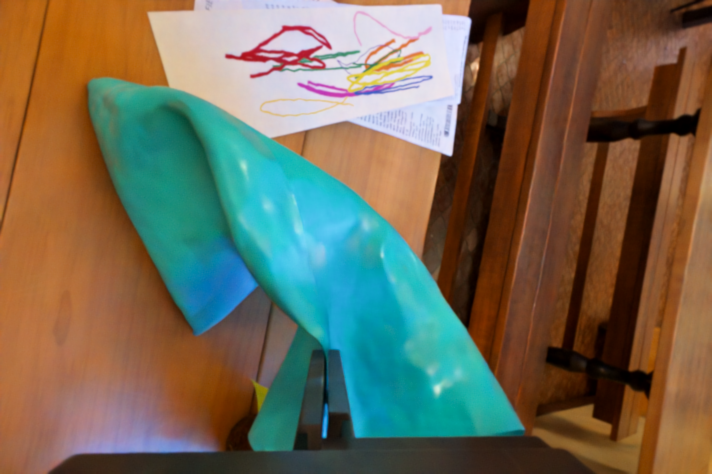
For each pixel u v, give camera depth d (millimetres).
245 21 266
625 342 1867
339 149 327
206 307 241
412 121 374
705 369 1350
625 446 1970
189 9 246
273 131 288
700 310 1217
